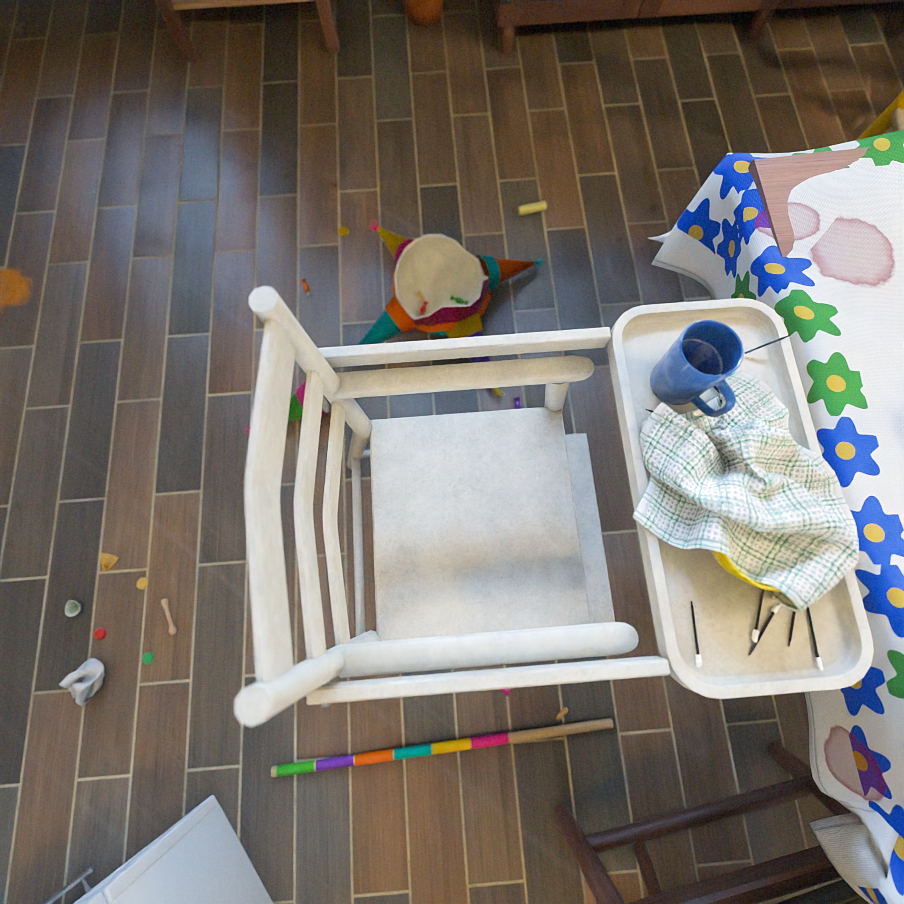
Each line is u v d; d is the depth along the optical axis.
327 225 1.595
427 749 1.182
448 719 1.221
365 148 1.674
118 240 1.584
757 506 0.509
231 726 1.219
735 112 1.705
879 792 0.571
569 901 1.123
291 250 1.571
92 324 1.507
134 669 1.254
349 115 1.711
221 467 1.389
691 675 0.520
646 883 0.996
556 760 1.197
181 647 1.267
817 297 0.651
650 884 0.991
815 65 1.758
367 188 1.631
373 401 1.438
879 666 0.558
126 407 1.437
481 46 1.790
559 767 1.193
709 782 1.183
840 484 0.579
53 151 1.677
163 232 1.591
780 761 1.141
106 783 1.189
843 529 0.495
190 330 1.500
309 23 1.823
